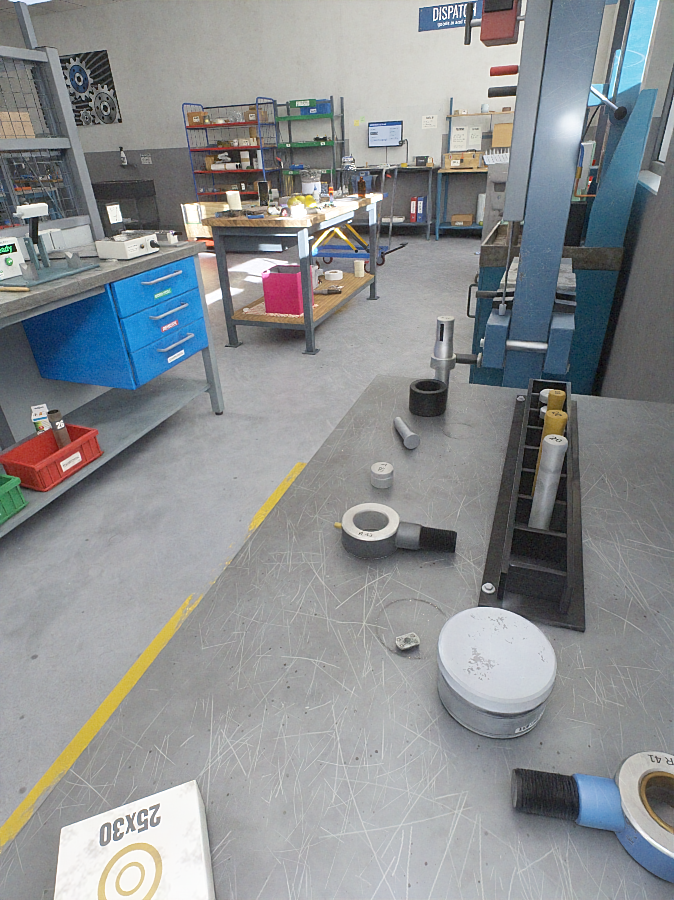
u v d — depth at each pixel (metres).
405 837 0.320
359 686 0.409
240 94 7.838
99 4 7.871
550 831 0.319
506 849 0.312
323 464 0.695
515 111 0.939
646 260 1.753
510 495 0.607
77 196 2.487
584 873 0.300
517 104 0.932
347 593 0.494
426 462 0.688
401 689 0.406
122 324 2.030
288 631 0.459
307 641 0.449
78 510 2.128
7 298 1.600
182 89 8.099
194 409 2.909
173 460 2.440
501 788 0.341
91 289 1.891
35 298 1.648
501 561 0.514
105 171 9.266
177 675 0.425
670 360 1.256
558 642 0.437
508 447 0.701
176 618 1.614
